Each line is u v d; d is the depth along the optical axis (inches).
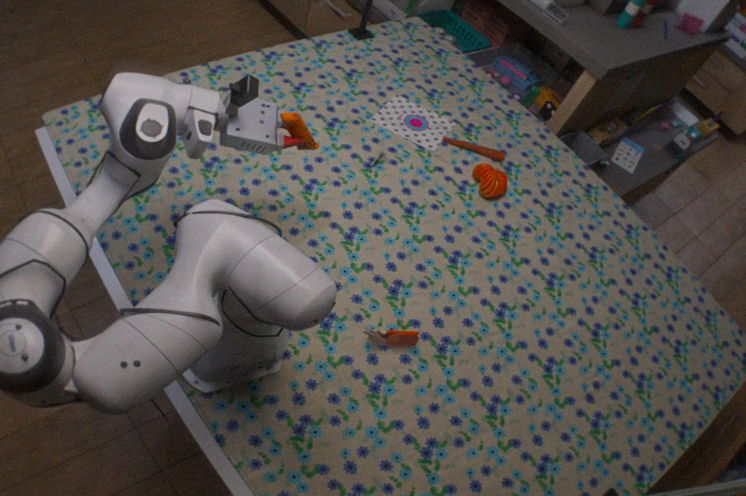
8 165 76.85
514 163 57.52
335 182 50.89
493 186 52.39
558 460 40.30
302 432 37.73
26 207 73.73
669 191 106.55
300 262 28.45
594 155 68.76
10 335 19.65
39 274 23.69
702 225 103.32
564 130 67.02
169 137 30.05
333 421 38.67
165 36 100.67
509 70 76.93
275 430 37.38
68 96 87.15
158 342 24.07
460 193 53.43
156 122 29.66
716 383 47.46
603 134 72.01
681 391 46.15
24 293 22.95
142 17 102.95
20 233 23.96
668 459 42.02
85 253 26.46
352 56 61.98
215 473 60.39
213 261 27.38
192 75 55.04
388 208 50.50
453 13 79.75
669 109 82.17
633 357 47.14
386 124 56.55
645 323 49.57
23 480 53.74
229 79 55.75
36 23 96.51
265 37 106.02
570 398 43.59
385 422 39.43
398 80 61.15
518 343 45.51
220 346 36.10
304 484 35.65
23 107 83.78
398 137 55.91
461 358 43.66
